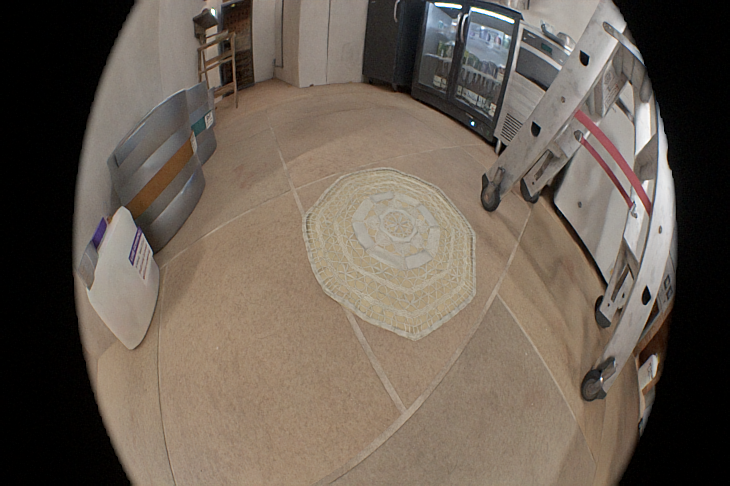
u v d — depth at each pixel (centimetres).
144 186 16.0
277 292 28.6
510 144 41.5
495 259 40.3
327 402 20.5
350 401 21.1
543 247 48.1
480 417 19.9
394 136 77.7
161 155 19.6
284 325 25.6
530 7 49.4
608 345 11.9
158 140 17.1
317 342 25.2
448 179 60.5
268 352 22.6
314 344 24.9
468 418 20.0
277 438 16.0
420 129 91.9
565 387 19.2
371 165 57.7
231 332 22.5
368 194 47.8
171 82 36.9
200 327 20.8
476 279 35.8
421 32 112.6
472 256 39.4
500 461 14.8
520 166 39.8
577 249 56.1
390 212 44.6
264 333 24.1
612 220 31.4
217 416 14.3
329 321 27.4
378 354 25.5
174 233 29.6
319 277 31.3
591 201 44.5
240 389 18.1
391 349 26.1
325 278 31.4
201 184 40.4
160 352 13.8
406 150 69.5
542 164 52.2
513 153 41.2
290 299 28.4
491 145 113.0
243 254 31.7
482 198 52.9
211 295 24.9
